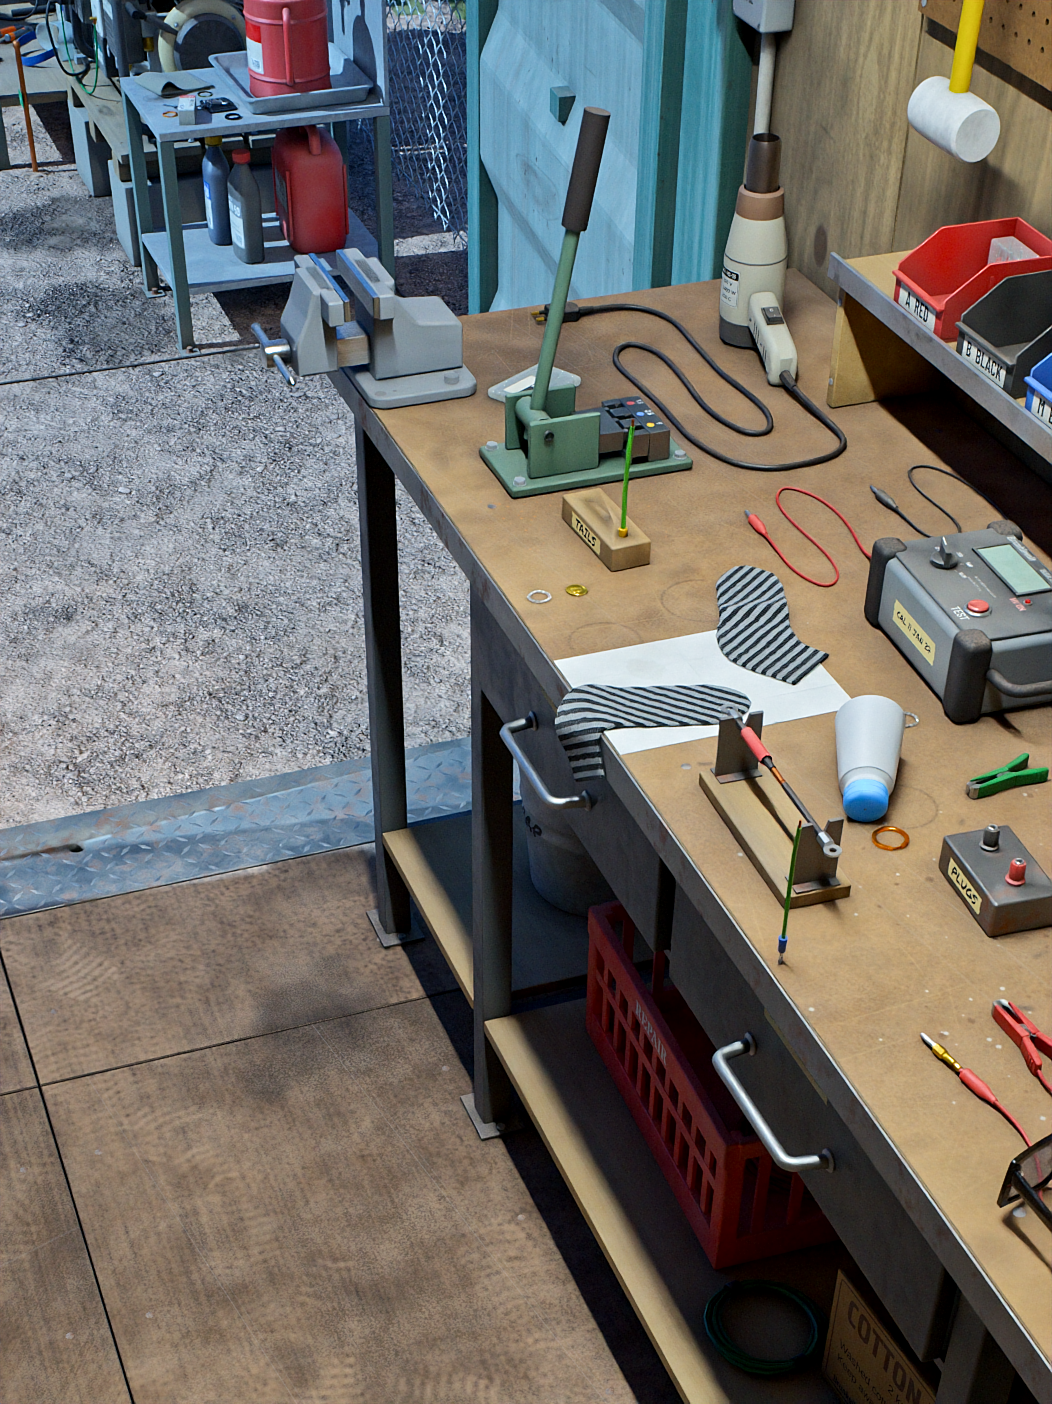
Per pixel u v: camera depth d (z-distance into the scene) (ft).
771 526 7.085
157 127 14.024
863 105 7.908
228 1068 9.438
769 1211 7.893
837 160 8.189
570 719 6.281
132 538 13.006
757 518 7.058
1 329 15.255
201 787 11.058
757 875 5.666
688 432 7.546
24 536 13.017
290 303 7.675
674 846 5.811
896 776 6.011
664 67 9.347
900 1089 5.049
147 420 14.194
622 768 6.061
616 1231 7.849
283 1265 8.570
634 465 7.319
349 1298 8.441
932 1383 7.306
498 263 13.198
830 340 8.179
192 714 11.567
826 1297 7.616
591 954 8.350
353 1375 8.152
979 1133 4.940
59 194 17.191
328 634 12.189
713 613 6.667
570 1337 8.299
